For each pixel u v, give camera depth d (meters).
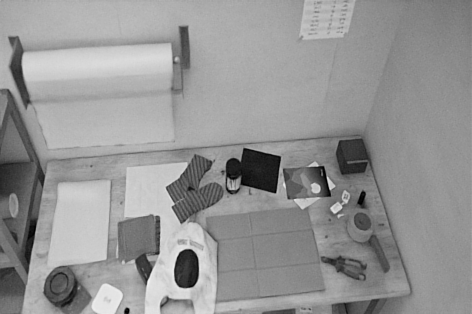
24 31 1.498
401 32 1.629
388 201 1.818
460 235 1.332
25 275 1.721
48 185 1.849
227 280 1.625
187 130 1.906
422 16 1.479
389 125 1.770
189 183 1.820
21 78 1.511
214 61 1.673
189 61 1.654
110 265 1.657
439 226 1.445
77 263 1.655
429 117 1.469
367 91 1.870
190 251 1.566
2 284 1.998
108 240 1.714
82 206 1.789
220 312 1.567
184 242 1.581
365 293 1.616
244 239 1.719
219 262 1.664
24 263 1.692
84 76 1.492
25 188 1.826
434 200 1.467
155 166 1.913
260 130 1.958
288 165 1.931
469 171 1.272
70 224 1.741
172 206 1.798
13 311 1.931
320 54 1.708
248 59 1.685
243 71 1.721
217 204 1.814
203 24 1.558
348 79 1.812
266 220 1.768
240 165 1.749
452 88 1.332
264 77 1.754
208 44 1.618
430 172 1.482
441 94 1.392
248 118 1.899
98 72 1.488
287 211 1.793
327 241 1.730
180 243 1.585
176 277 1.554
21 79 1.511
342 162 1.882
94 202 1.796
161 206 1.802
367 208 1.817
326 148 1.987
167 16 1.521
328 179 1.892
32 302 1.573
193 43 1.608
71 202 1.796
